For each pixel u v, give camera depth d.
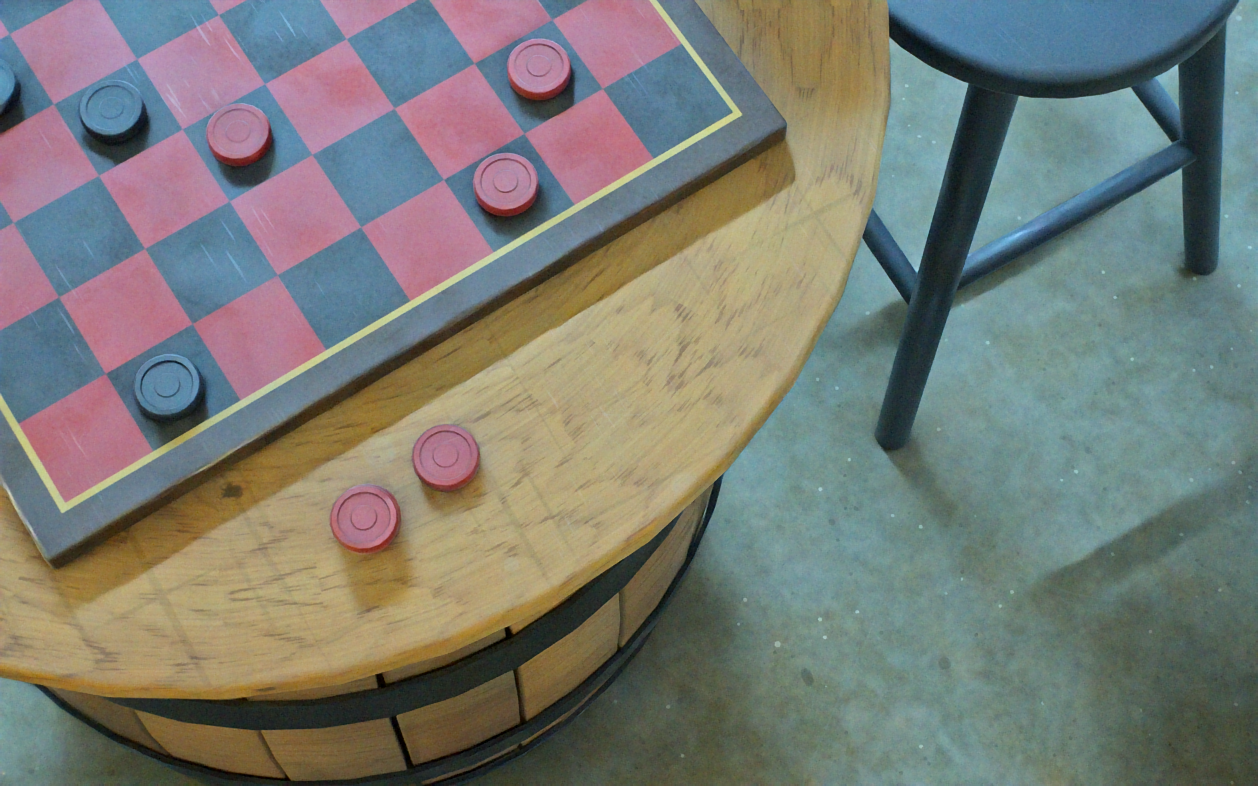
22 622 0.992
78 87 1.071
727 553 1.765
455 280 1.038
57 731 1.704
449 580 1.003
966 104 1.484
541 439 1.028
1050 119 1.910
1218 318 1.845
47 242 1.041
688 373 1.041
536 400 1.035
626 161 1.062
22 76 1.073
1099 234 1.871
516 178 1.049
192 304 1.031
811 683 1.728
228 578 1.001
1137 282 1.856
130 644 0.989
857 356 1.827
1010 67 1.412
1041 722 1.720
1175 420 1.812
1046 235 1.661
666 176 1.060
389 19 1.087
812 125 1.089
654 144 1.066
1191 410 1.816
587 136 1.066
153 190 1.052
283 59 1.078
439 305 1.033
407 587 1.001
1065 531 1.776
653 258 1.062
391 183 1.056
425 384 1.036
